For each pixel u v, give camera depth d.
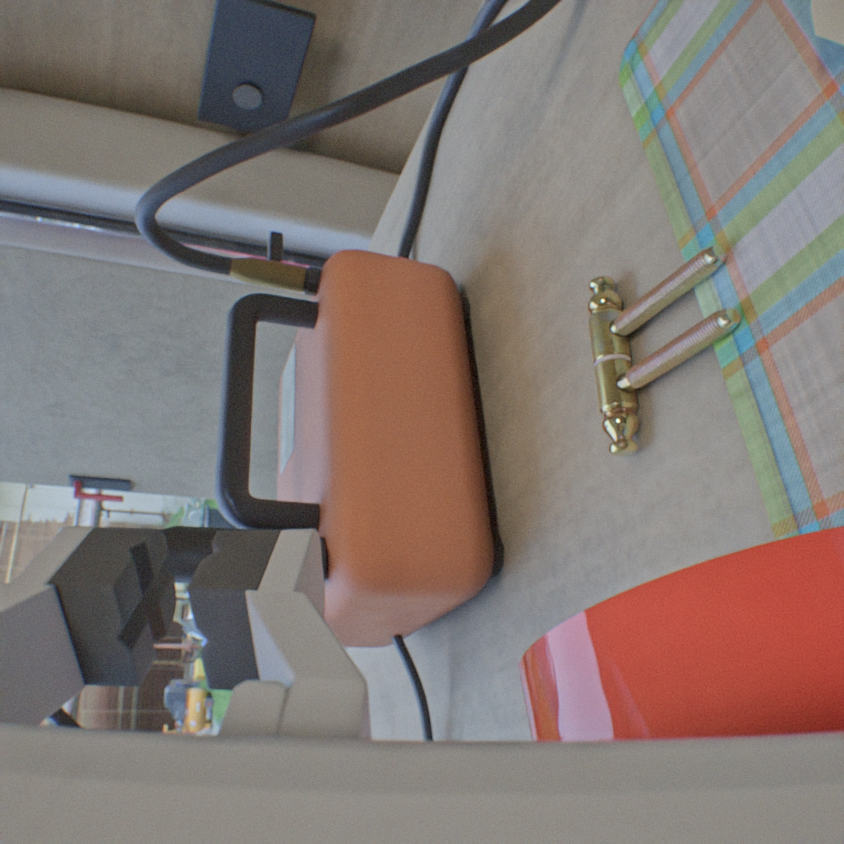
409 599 0.314
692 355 0.223
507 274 0.369
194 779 0.050
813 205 0.186
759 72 0.208
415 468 0.325
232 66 0.704
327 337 0.357
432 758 0.053
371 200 0.862
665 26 0.255
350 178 0.866
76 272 0.820
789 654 0.091
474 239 0.415
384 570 0.299
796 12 0.195
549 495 0.307
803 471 0.181
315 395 0.359
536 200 0.347
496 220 0.389
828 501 0.173
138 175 0.742
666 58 0.253
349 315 0.356
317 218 0.812
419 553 0.306
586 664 0.110
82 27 0.694
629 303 0.268
